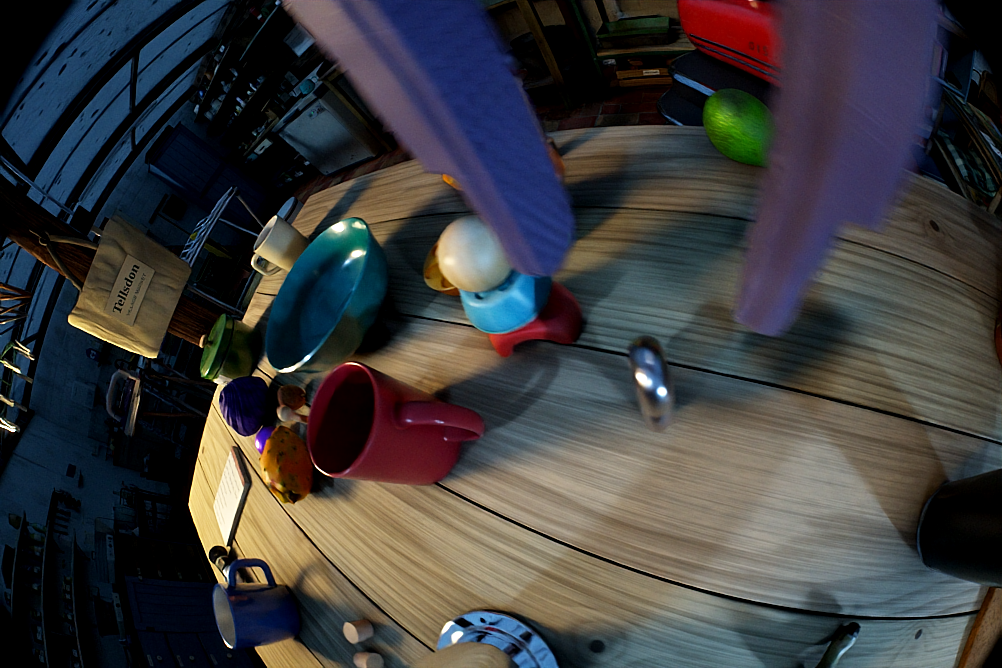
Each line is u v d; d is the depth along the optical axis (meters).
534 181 0.072
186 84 1.881
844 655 0.085
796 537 0.143
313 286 0.415
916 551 0.084
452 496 0.259
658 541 0.184
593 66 1.696
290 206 1.863
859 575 0.107
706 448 0.192
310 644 0.263
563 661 0.175
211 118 2.544
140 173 2.165
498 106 0.054
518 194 0.067
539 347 0.272
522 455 0.246
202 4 0.781
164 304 0.581
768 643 0.122
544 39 1.185
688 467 0.193
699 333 0.219
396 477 0.224
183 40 1.017
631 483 0.206
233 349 0.471
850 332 0.162
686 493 0.188
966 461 0.074
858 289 0.165
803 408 0.168
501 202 0.065
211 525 0.445
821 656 0.096
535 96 1.801
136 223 2.229
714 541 0.168
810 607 0.118
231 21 1.325
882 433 0.131
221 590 0.244
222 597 0.245
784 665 0.108
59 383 1.592
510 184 0.065
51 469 1.027
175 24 0.715
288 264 0.534
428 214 0.413
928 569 0.070
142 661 0.474
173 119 2.264
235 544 0.386
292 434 0.337
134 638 0.554
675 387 0.215
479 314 0.215
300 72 2.137
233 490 0.413
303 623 0.277
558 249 0.090
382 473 0.209
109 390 0.653
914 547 0.087
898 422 0.125
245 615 0.220
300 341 0.392
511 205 0.068
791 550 0.141
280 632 0.247
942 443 0.096
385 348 0.354
